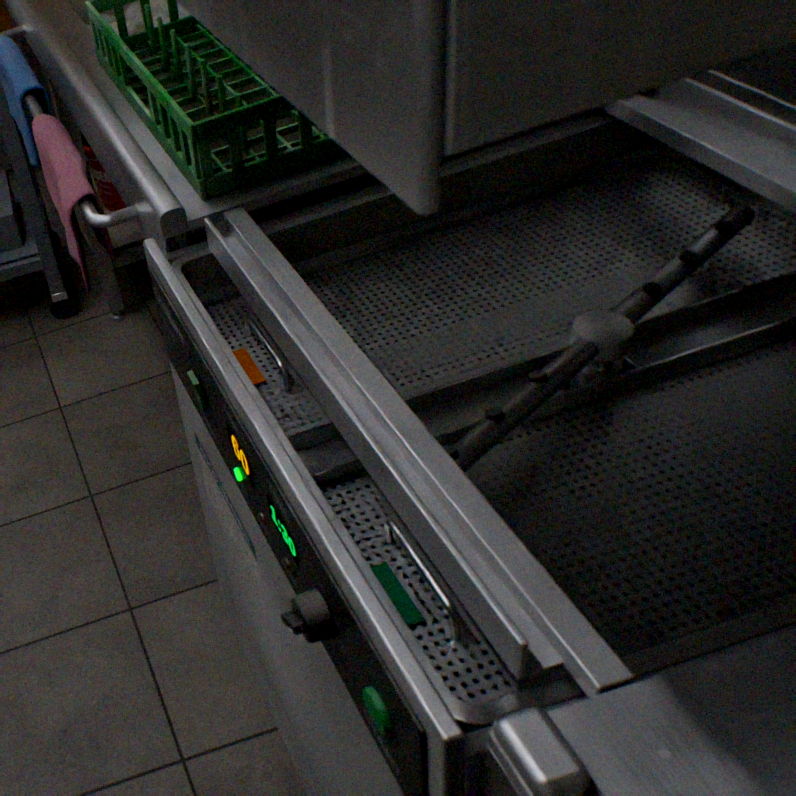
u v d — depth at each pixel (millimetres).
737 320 901
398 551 787
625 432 828
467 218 1115
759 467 771
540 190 1114
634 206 1061
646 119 1026
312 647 884
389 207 1088
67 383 2269
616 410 848
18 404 2251
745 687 553
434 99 310
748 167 916
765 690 549
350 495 843
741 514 743
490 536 668
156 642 1664
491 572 664
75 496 1977
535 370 830
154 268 1053
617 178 1107
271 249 997
